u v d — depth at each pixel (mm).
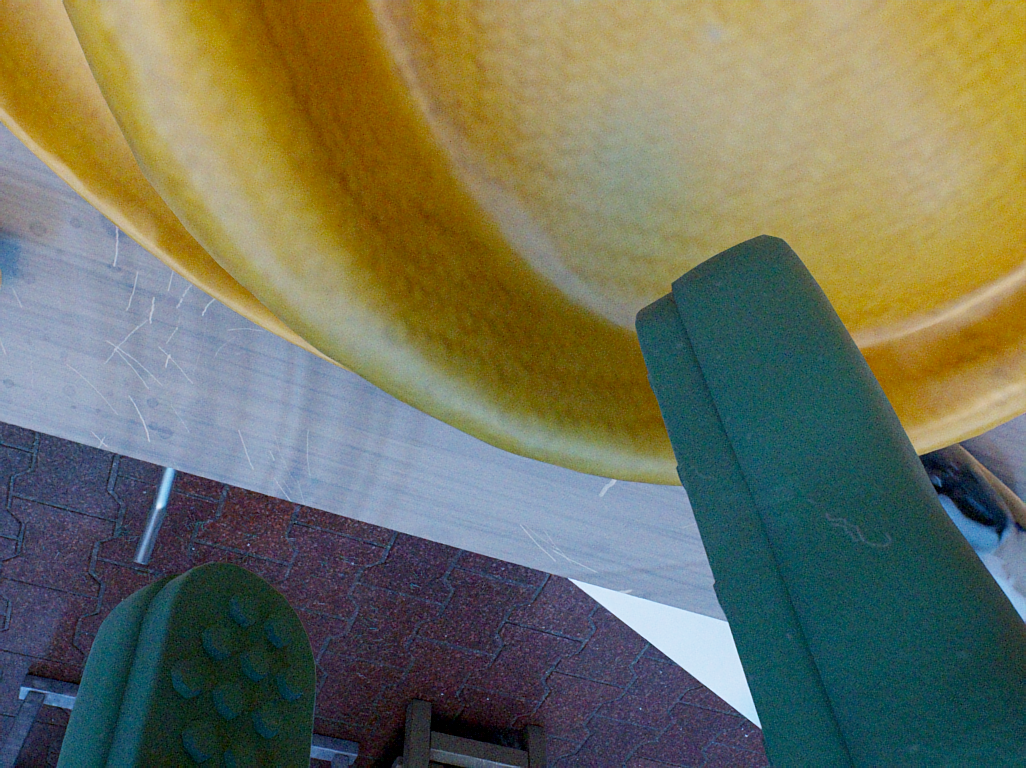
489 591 1560
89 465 1360
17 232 213
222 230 90
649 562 288
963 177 99
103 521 1428
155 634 69
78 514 1418
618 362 119
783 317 51
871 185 98
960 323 124
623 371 119
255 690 74
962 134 94
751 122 93
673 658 624
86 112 190
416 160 105
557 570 289
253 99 83
